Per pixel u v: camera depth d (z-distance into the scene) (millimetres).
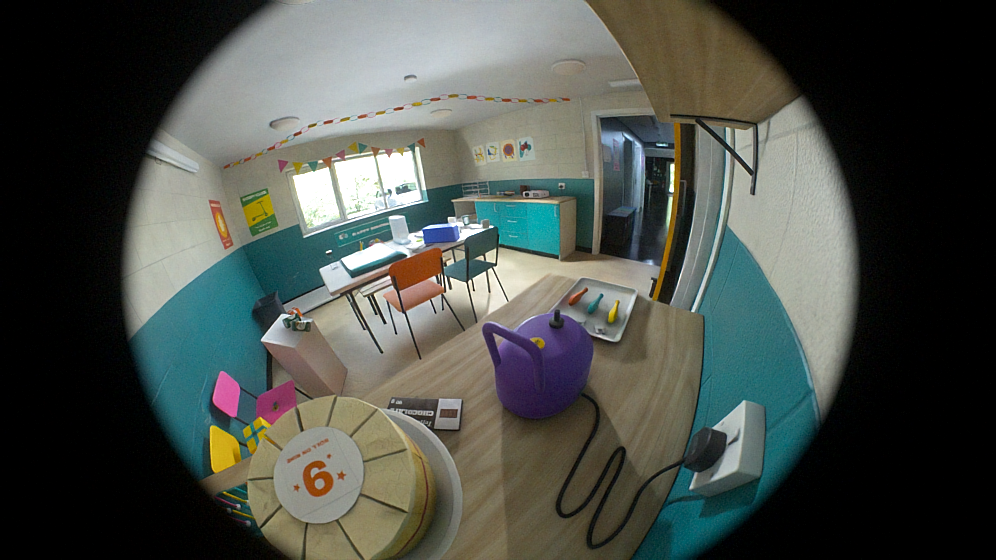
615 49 895
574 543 127
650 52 106
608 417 309
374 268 1402
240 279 1536
